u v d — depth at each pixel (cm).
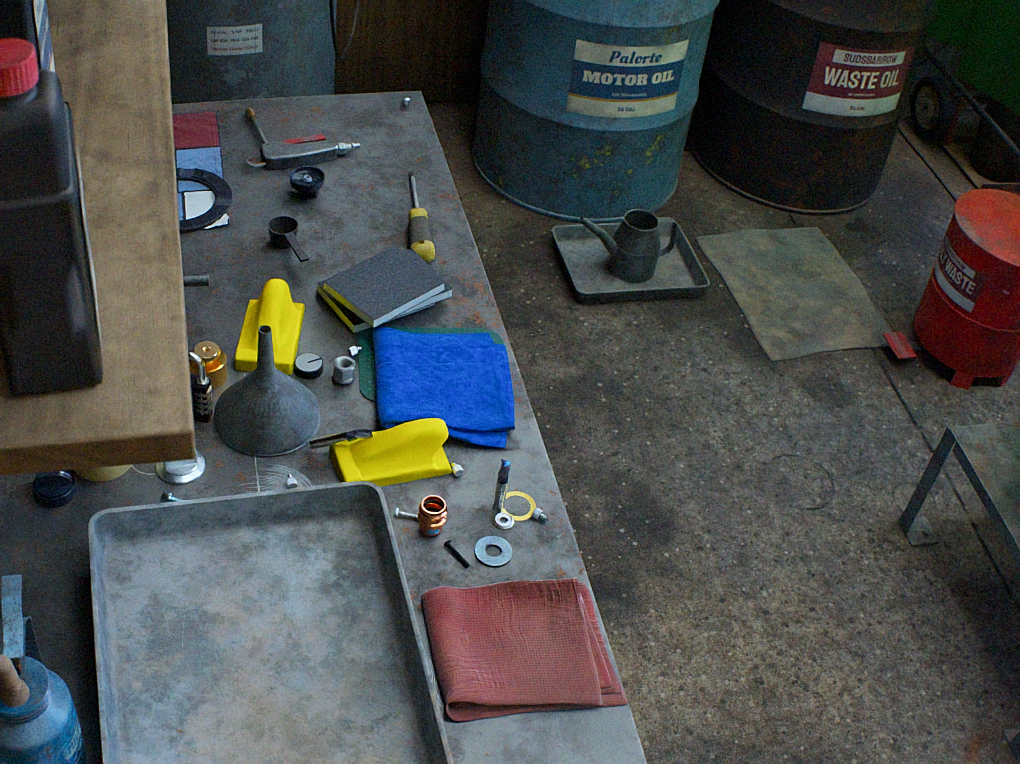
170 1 260.0
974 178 348.4
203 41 265.2
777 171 324.5
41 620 124.3
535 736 117.1
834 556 248.7
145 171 96.0
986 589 243.3
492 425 142.6
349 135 186.3
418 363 149.3
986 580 245.0
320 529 133.7
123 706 117.7
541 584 126.5
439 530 133.1
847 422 275.9
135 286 86.4
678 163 326.5
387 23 338.8
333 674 121.2
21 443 75.9
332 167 180.2
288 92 280.3
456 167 338.6
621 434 270.7
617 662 229.9
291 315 154.0
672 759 215.7
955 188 345.9
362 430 138.4
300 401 141.6
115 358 81.3
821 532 253.1
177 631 124.0
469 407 144.8
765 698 224.8
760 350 291.6
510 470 140.6
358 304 152.6
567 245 316.1
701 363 287.5
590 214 321.4
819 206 329.4
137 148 98.2
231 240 167.6
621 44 284.9
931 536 252.2
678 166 328.4
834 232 326.4
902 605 240.2
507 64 304.7
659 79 294.1
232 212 172.0
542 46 292.4
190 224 168.6
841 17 288.1
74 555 130.1
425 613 125.7
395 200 175.1
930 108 356.3
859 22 287.8
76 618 124.6
